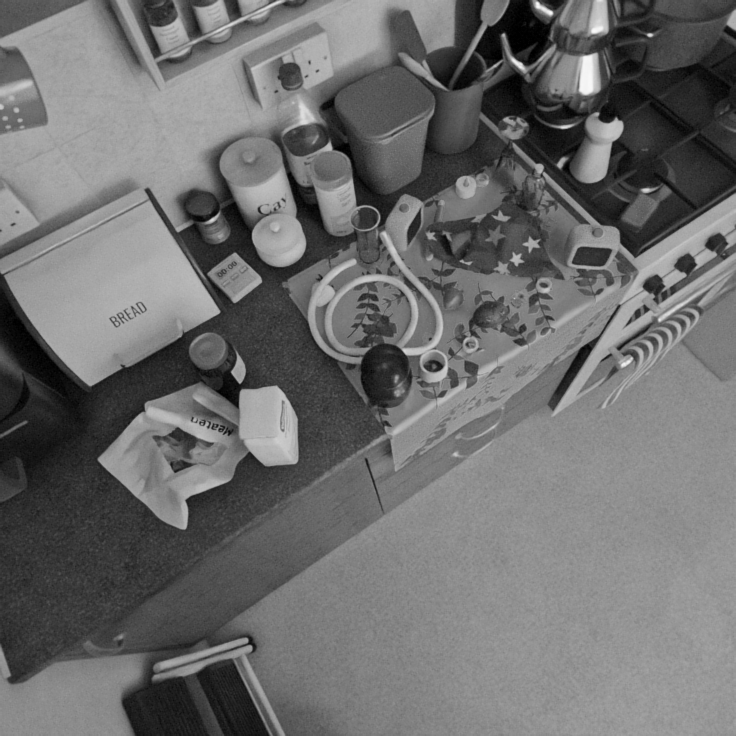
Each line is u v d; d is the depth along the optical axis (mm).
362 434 953
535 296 1038
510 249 1059
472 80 1131
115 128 914
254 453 861
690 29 1126
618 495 1775
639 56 1210
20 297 914
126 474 945
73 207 980
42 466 963
